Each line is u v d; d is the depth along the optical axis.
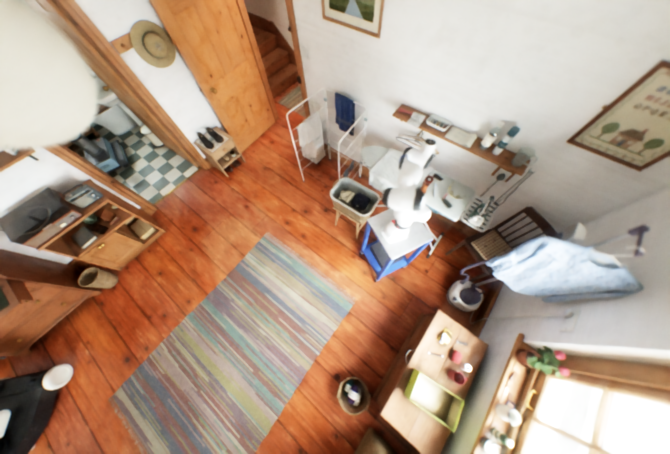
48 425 1.978
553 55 1.163
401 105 1.898
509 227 2.010
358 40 1.754
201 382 2.072
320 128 2.567
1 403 1.920
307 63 2.255
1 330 1.950
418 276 2.429
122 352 2.211
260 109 3.193
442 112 1.750
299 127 2.305
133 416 1.979
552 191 1.662
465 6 1.236
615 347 0.996
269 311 2.324
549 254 1.177
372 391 1.999
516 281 1.505
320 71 2.224
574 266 1.138
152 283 2.505
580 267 1.114
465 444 1.401
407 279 2.420
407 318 2.250
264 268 2.528
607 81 1.112
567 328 1.255
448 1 1.264
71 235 2.264
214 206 2.925
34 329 2.153
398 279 2.423
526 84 1.314
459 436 1.486
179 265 2.590
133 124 3.624
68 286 2.186
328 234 2.688
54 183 2.035
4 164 1.643
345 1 1.600
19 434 1.823
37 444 1.923
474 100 1.548
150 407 2.004
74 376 2.136
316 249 2.610
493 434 1.279
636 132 1.172
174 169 3.228
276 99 3.836
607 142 1.271
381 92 1.963
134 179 3.174
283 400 1.991
